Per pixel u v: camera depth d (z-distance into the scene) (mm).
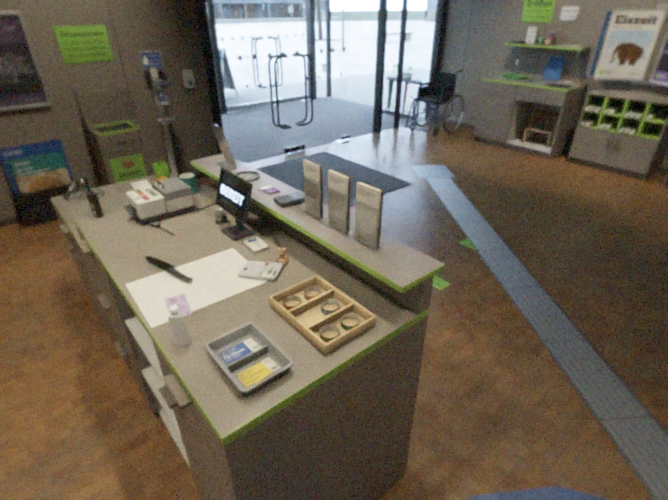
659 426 2079
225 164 2157
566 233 3826
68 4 3642
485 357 2489
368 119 7604
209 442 1114
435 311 2862
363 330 1268
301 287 1447
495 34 6196
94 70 3951
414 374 1509
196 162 2185
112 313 2014
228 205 1764
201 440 1207
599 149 5176
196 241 1771
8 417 2136
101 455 1955
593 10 5184
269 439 1090
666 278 3198
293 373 1138
